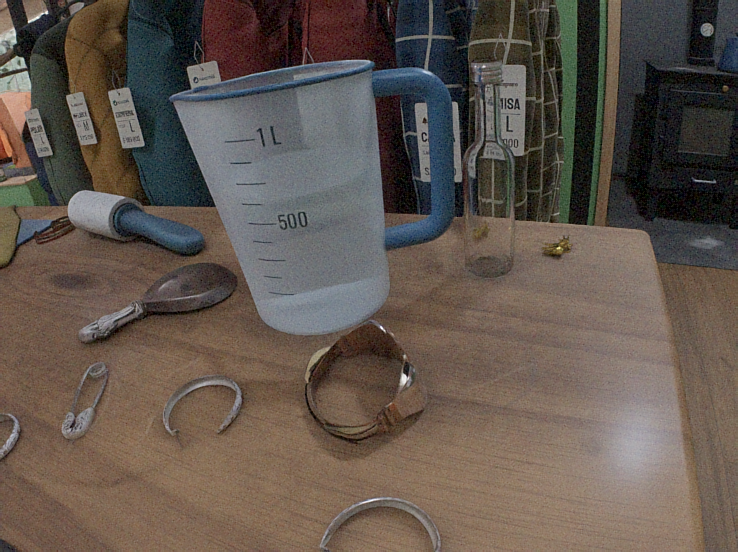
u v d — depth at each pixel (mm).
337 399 236
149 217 433
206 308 330
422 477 190
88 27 587
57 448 221
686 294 1638
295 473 199
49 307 364
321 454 207
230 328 304
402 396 207
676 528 147
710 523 876
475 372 241
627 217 2257
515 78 388
